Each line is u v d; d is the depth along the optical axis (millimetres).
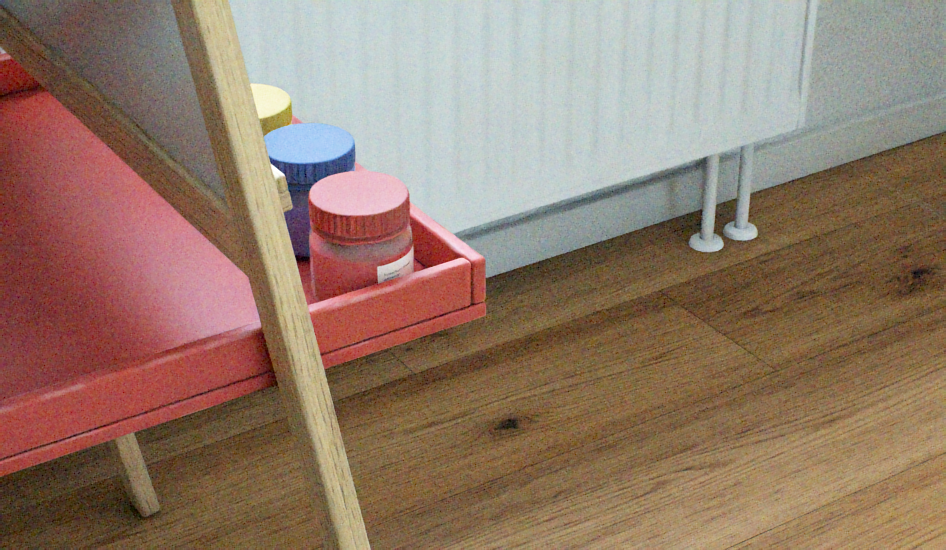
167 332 987
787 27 1828
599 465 1600
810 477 1583
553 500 1554
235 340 928
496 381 1723
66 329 990
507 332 1803
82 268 1052
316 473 961
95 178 1157
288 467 1599
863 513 1537
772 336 1794
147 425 920
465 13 1596
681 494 1561
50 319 1000
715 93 1810
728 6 1770
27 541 1506
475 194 1690
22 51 1134
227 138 833
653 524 1524
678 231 1993
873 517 1531
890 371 1736
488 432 1646
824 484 1574
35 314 1005
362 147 1593
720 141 1843
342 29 1531
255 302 916
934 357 1759
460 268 993
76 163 1177
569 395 1701
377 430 1650
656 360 1755
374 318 974
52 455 895
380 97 1582
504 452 1618
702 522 1526
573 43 1682
